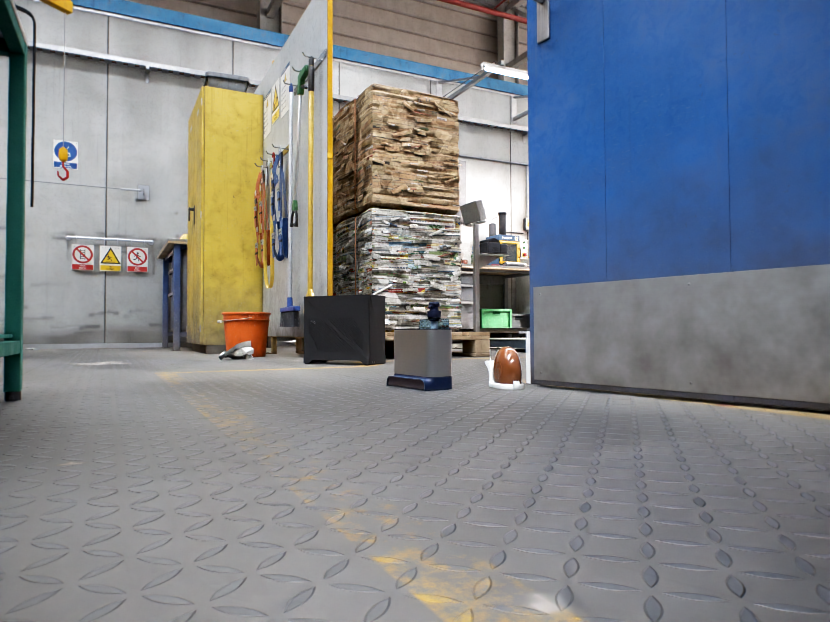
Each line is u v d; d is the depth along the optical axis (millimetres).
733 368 1253
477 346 3575
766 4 1214
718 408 1210
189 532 478
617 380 1472
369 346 2760
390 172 3480
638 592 365
